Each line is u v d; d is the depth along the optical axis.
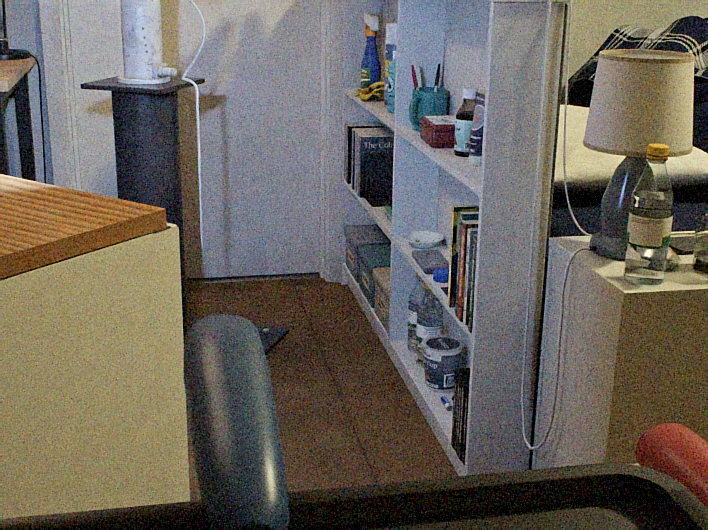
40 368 0.901
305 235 3.194
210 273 3.170
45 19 2.755
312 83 3.046
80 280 0.923
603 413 1.567
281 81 3.025
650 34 2.973
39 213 0.977
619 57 1.529
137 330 1.000
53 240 0.889
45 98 2.834
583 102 3.062
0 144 2.303
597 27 3.100
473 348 1.813
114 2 2.858
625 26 3.086
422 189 2.401
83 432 0.962
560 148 2.011
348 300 3.012
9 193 1.054
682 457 0.438
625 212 1.609
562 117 2.278
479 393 1.842
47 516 0.311
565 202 2.013
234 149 3.061
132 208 1.002
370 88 2.801
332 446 2.129
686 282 1.524
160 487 1.076
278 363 2.549
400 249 2.356
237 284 3.140
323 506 0.322
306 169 3.127
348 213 3.082
